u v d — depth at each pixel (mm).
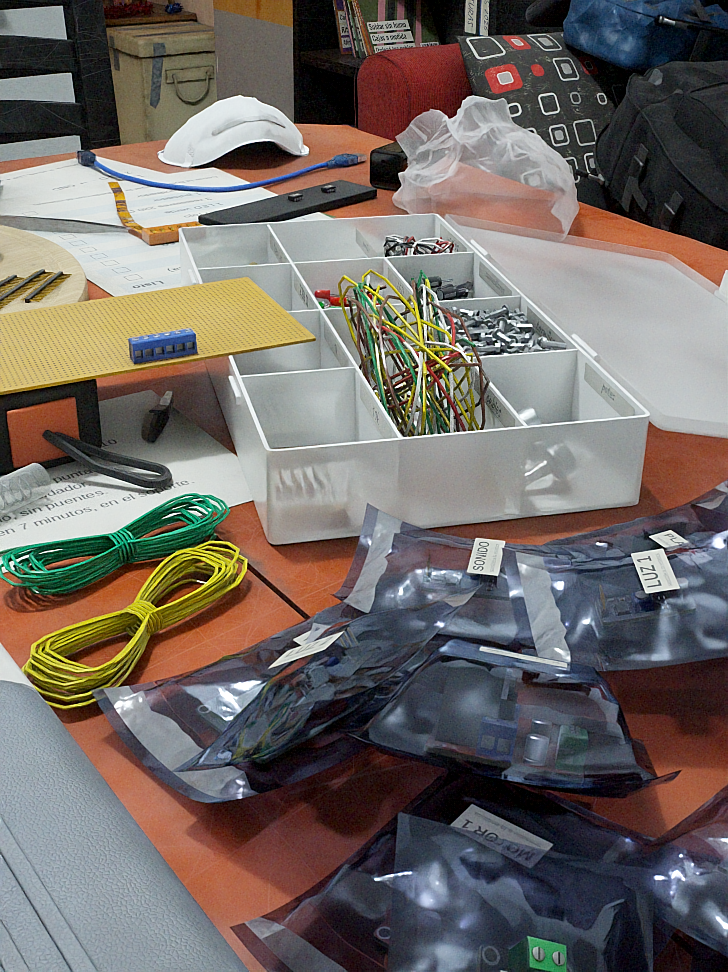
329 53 3367
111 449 601
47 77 3129
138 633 447
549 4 2167
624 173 1834
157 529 535
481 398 556
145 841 256
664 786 395
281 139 1104
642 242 911
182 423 628
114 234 909
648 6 1932
